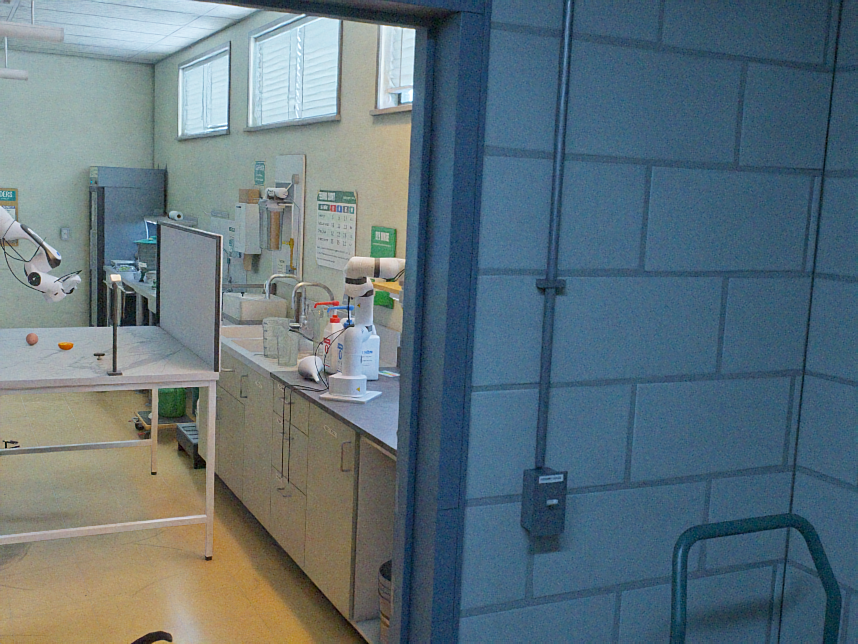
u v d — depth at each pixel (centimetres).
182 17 726.9
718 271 188.9
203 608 406.9
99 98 1007.3
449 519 168.2
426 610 171.1
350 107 535.2
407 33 480.9
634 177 177.1
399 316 481.7
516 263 168.6
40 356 465.7
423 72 165.0
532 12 163.3
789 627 207.2
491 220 165.3
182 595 418.7
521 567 178.0
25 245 995.7
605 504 184.4
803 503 203.3
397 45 491.8
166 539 483.0
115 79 1011.6
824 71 193.7
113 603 408.1
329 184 566.6
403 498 175.2
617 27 171.0
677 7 175.8
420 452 172.2
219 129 829.4
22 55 970.9
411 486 174.2
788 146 192.0
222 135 782.4
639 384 184.2
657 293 183.0
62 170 1001.3
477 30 157.8
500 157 164.4
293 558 432.1
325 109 586.9
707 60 180.5
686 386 189.2
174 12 705.2
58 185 1001.5
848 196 191.9
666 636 195.9
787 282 197.1
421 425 171.7
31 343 493.2
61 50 956.6
